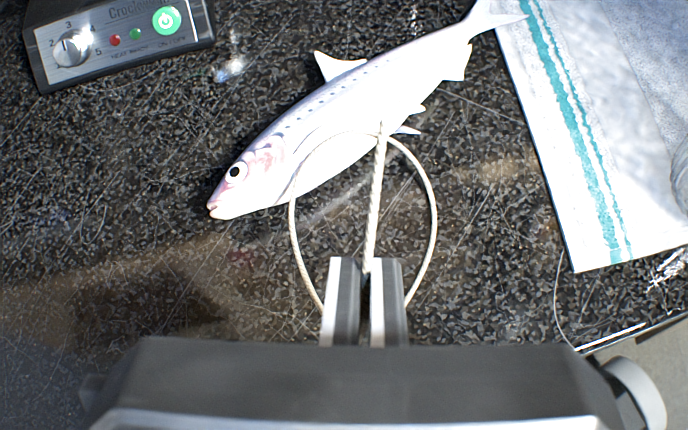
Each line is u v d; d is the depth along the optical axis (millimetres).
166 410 101
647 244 308
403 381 109
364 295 176
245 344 118
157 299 325
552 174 331
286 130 322
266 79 379
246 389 107
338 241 330
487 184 336
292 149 314
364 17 393
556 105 349
